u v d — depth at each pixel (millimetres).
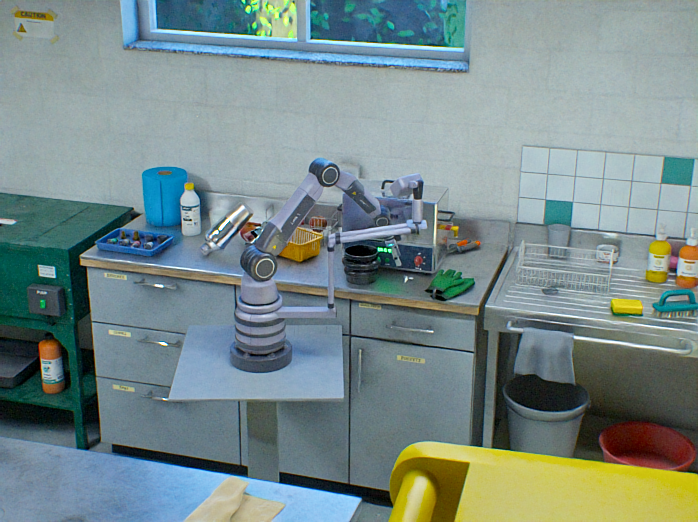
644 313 3651
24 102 4659
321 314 3524
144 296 4103
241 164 4463
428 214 3837
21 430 4681
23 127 4704
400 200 3854
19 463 2800
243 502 2635
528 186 4135
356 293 3815
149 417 4295
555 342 3580
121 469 2771
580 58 3924
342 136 4291
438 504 2074
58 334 4342
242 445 4212
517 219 4197
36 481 2723
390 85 4162
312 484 4279
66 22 4470
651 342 3564
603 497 1916
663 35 3819
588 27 3880
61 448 2865
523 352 3612
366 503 4180
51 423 4734
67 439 4611
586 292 3803
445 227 3926
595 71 3925
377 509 4144
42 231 4333
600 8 3847
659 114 3914
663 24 3806
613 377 4315
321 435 4090
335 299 3870
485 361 4061
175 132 4500
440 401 3891
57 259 4195
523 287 3846
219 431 4221
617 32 3858
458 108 4116
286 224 3473
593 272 3986
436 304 3739
